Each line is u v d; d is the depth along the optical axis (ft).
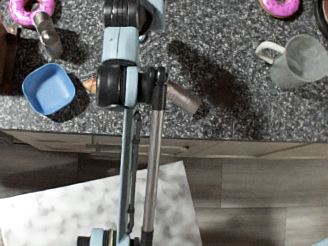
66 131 3.078
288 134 3.084
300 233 5.807
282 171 5.986
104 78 1.760
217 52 3.200
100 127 3.085
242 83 3.156
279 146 4.267
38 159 5.999
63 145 4.818
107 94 1.763
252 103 3.127
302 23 3.257
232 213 5.870
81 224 3.421
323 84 3.161
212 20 3.249
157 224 3.426
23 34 3.215
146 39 3.214
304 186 5.942
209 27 3.238
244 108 3.120
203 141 3.818
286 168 5.994
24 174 5.956
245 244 5.783
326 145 3.889
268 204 5.894
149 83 1.698
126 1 1.848
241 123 3.098
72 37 3.213
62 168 5.978
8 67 3.124
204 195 5.919
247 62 3.188
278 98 3.136
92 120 3.094
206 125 3.093
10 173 5.956
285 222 5.841
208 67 3.177
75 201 3.457
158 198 3.467
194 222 3.430
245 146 4.349
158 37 3.218
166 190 3.480
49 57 3.182
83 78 3.153
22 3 3.168
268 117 3.108
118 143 4.518
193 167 5.994
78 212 3.440
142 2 2.101
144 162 6.004
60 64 3.172
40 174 5.959
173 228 3.420
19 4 3.151
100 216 3.435
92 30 3.224
